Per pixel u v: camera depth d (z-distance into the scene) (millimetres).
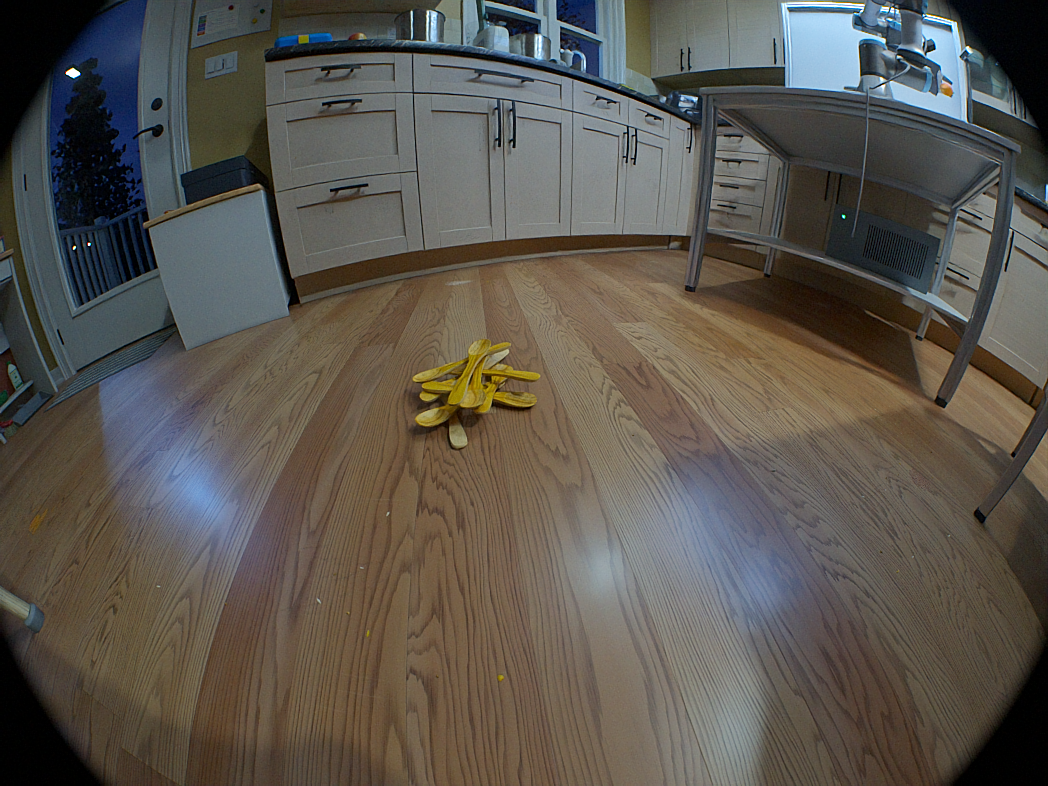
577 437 424
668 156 1553
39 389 505
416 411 475
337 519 308
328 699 160
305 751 121
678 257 1760
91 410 461
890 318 1092
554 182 1299
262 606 213
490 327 751
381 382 548
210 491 317
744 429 427
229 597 210
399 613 231
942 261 666
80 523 203
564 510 327
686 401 491
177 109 608
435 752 141
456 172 1065
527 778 128
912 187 665
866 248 732
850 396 496
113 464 320
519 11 1189
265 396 514
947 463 302
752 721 138
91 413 449
